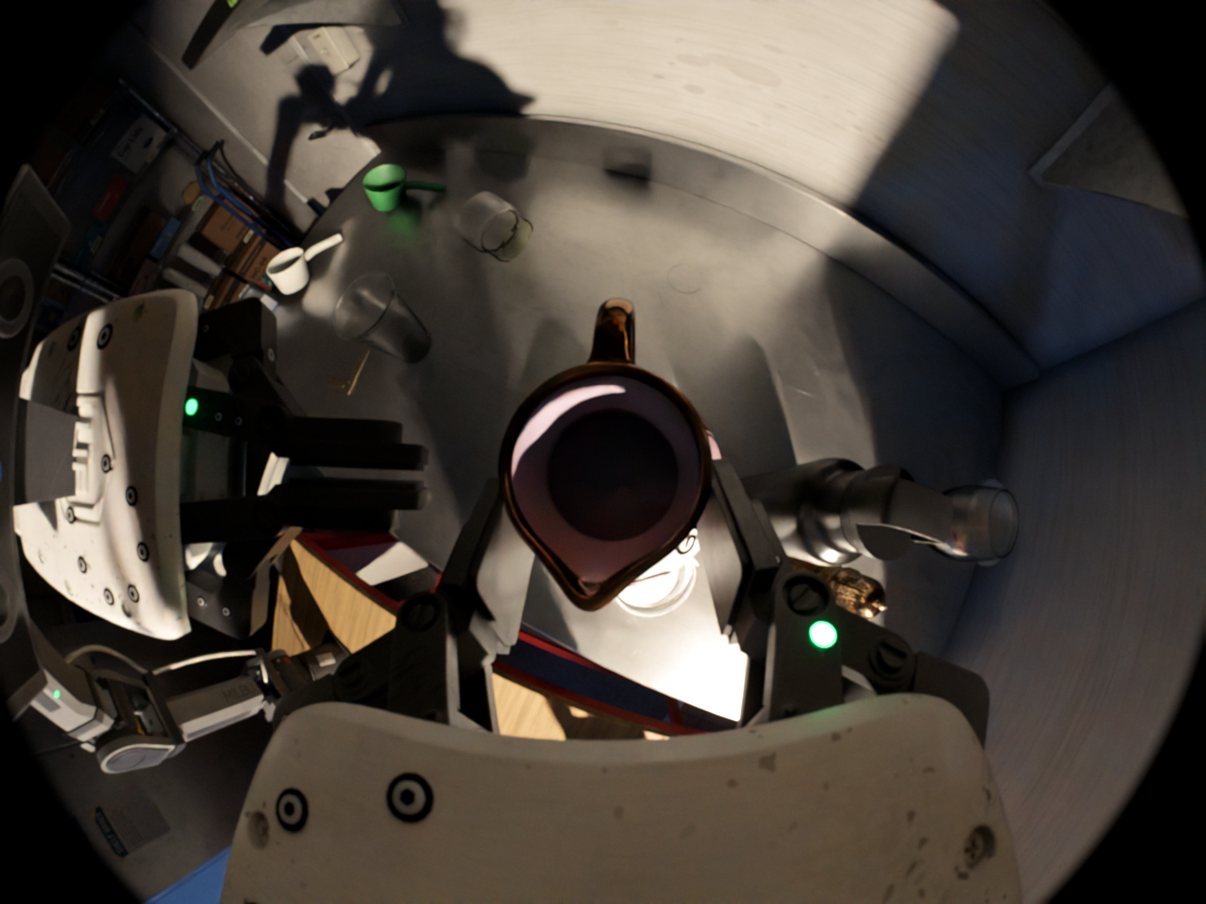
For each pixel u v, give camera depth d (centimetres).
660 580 35.0
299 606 44.9
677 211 44.5
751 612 5.8
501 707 39.8
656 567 10.7
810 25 13.3
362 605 43.9
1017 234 16.4
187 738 11.8
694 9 17.1
